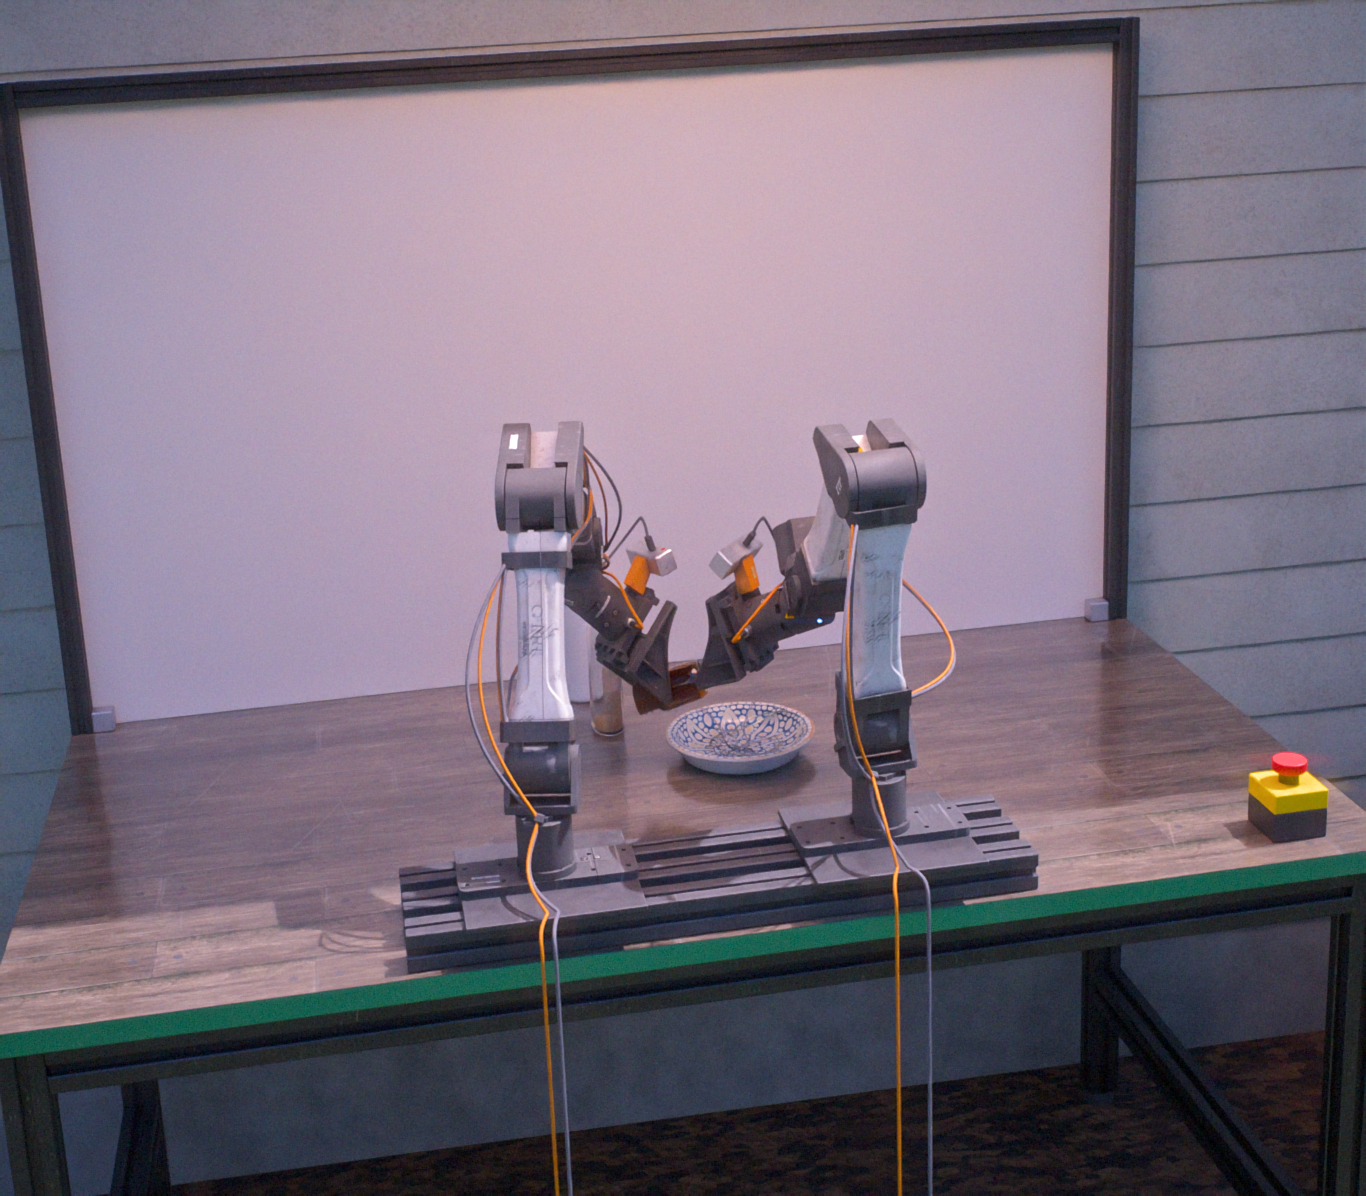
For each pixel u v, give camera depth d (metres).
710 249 2.812
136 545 2.768
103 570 2.769
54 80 2.567
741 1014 3.230
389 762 2.645
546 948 2.117
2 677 2.889
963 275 2.891
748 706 2.695
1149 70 2.932
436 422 2.803
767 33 2.833
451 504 2.837
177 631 2.810
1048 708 2.717
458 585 2.869
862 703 2.177
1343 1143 2.374
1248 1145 2.702
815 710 2.750
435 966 2.098
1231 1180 2.694
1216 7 2.928
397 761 2.647
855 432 2.922
